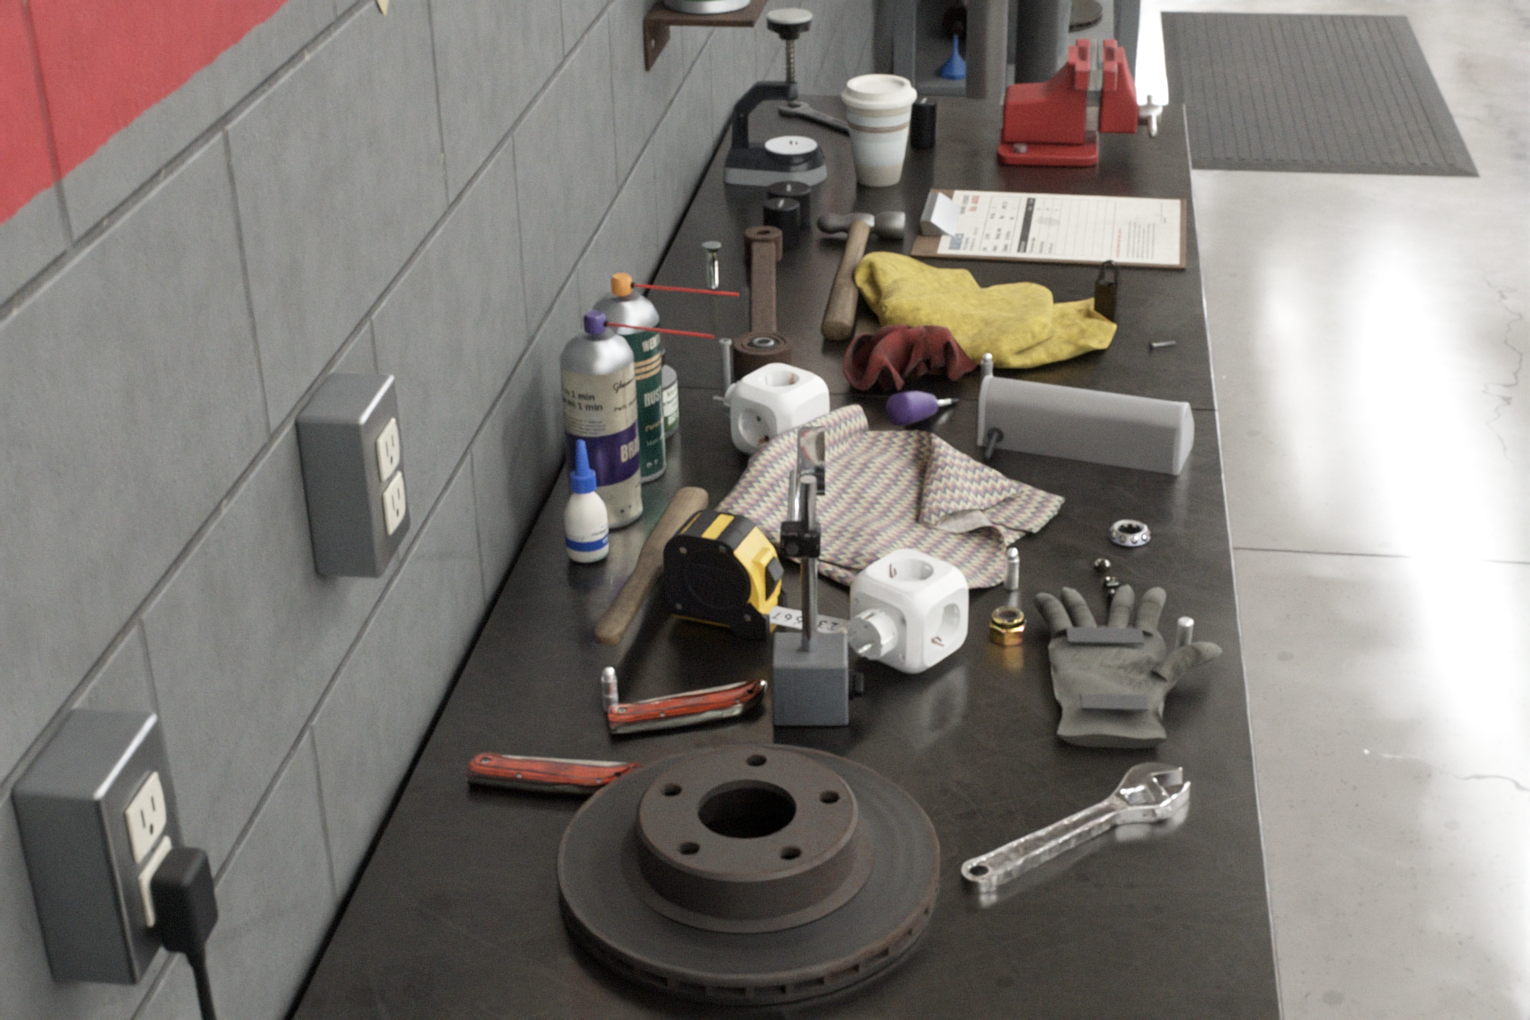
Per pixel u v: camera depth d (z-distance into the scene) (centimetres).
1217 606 177.1
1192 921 141.3
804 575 158.4
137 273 110.2
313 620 139.4
